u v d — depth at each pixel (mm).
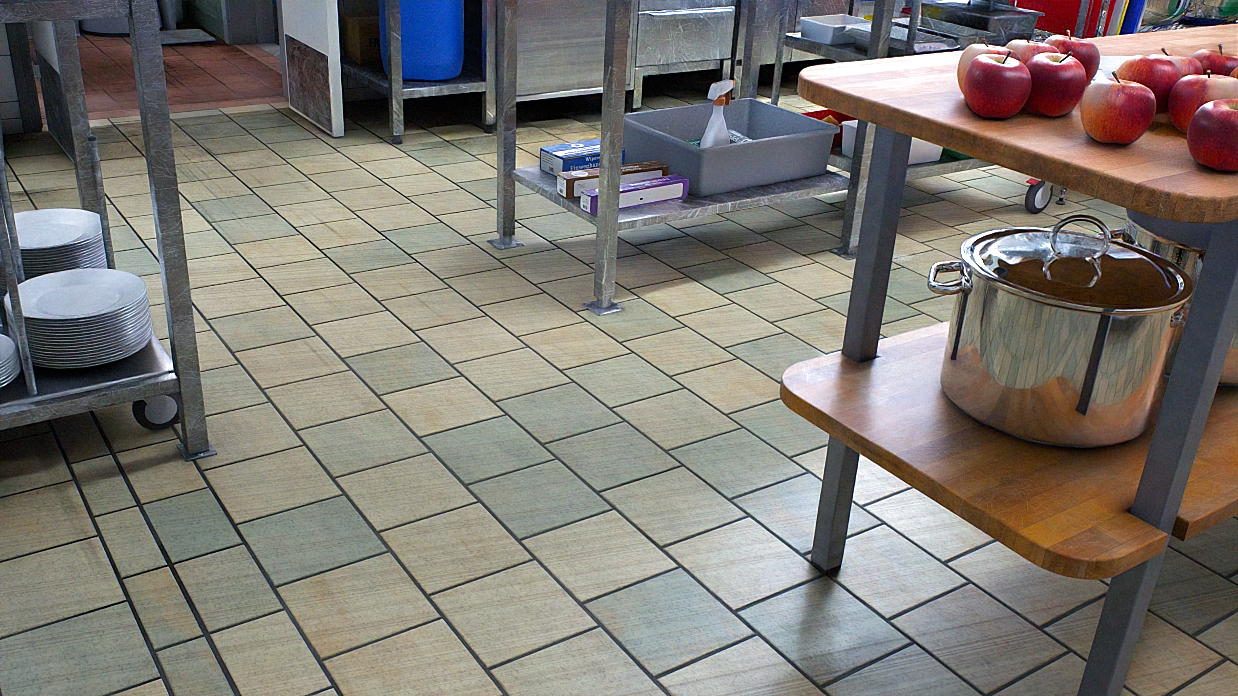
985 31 3508
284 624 1790
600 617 1845
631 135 3273
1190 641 1865
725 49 4893
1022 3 4014
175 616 1793
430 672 1709
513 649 1765
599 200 2838
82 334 2148
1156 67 1375
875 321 1783
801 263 3326
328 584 1885
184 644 1737
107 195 3555
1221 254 1279
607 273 2903
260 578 1890
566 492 2170
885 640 1829
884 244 1723
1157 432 1391
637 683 1711
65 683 1650
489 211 3598
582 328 2842
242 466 2194
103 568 1892
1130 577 1465
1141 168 1212
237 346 2655
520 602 1868
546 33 4352
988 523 1427
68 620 1772
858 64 1634
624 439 2361
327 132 4282
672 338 2816
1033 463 1540
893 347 1852
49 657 1696
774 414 2491
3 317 2378
